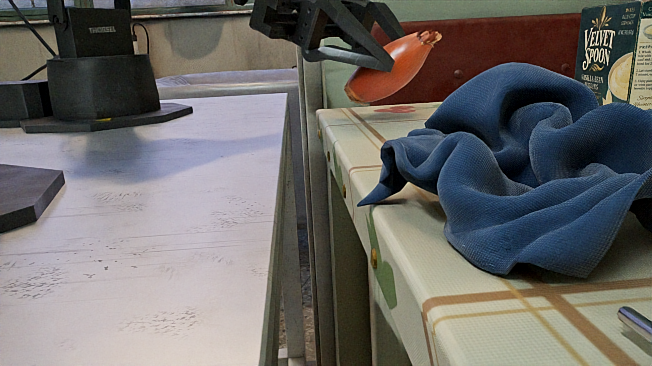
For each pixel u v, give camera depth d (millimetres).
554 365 111
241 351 145
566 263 140
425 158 205
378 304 532
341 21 406
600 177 161
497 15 944
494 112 223
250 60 2660
